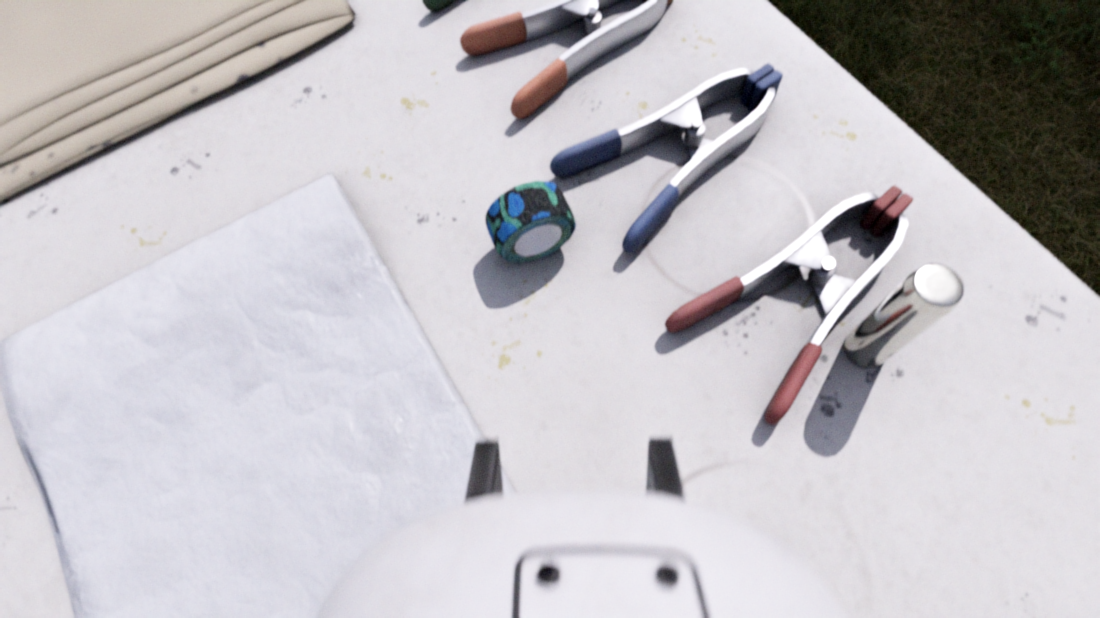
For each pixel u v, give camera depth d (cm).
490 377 35.8
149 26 47.7
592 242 38.9
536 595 6.7
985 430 32.8
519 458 33.9
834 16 140.2
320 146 43.4
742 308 36.5
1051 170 121.6
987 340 34.8
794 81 42.9
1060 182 120.5
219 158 43.6
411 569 7.4
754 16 45.5
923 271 27.8
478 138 42.7
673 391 34.8
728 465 33.0
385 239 40.0
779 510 31.9
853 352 34.1
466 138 42.8
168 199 42.4
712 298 34.3
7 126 44.7
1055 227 116.7
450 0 47.5
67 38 47.7
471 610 6.6
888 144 40.3
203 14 47.7
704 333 36.0
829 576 30.6
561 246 38.9
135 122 44.4
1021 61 128.4
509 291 37.9
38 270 40.8
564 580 6.8
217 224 41.3
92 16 48.7
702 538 7.6
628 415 34.4
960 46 134.4
